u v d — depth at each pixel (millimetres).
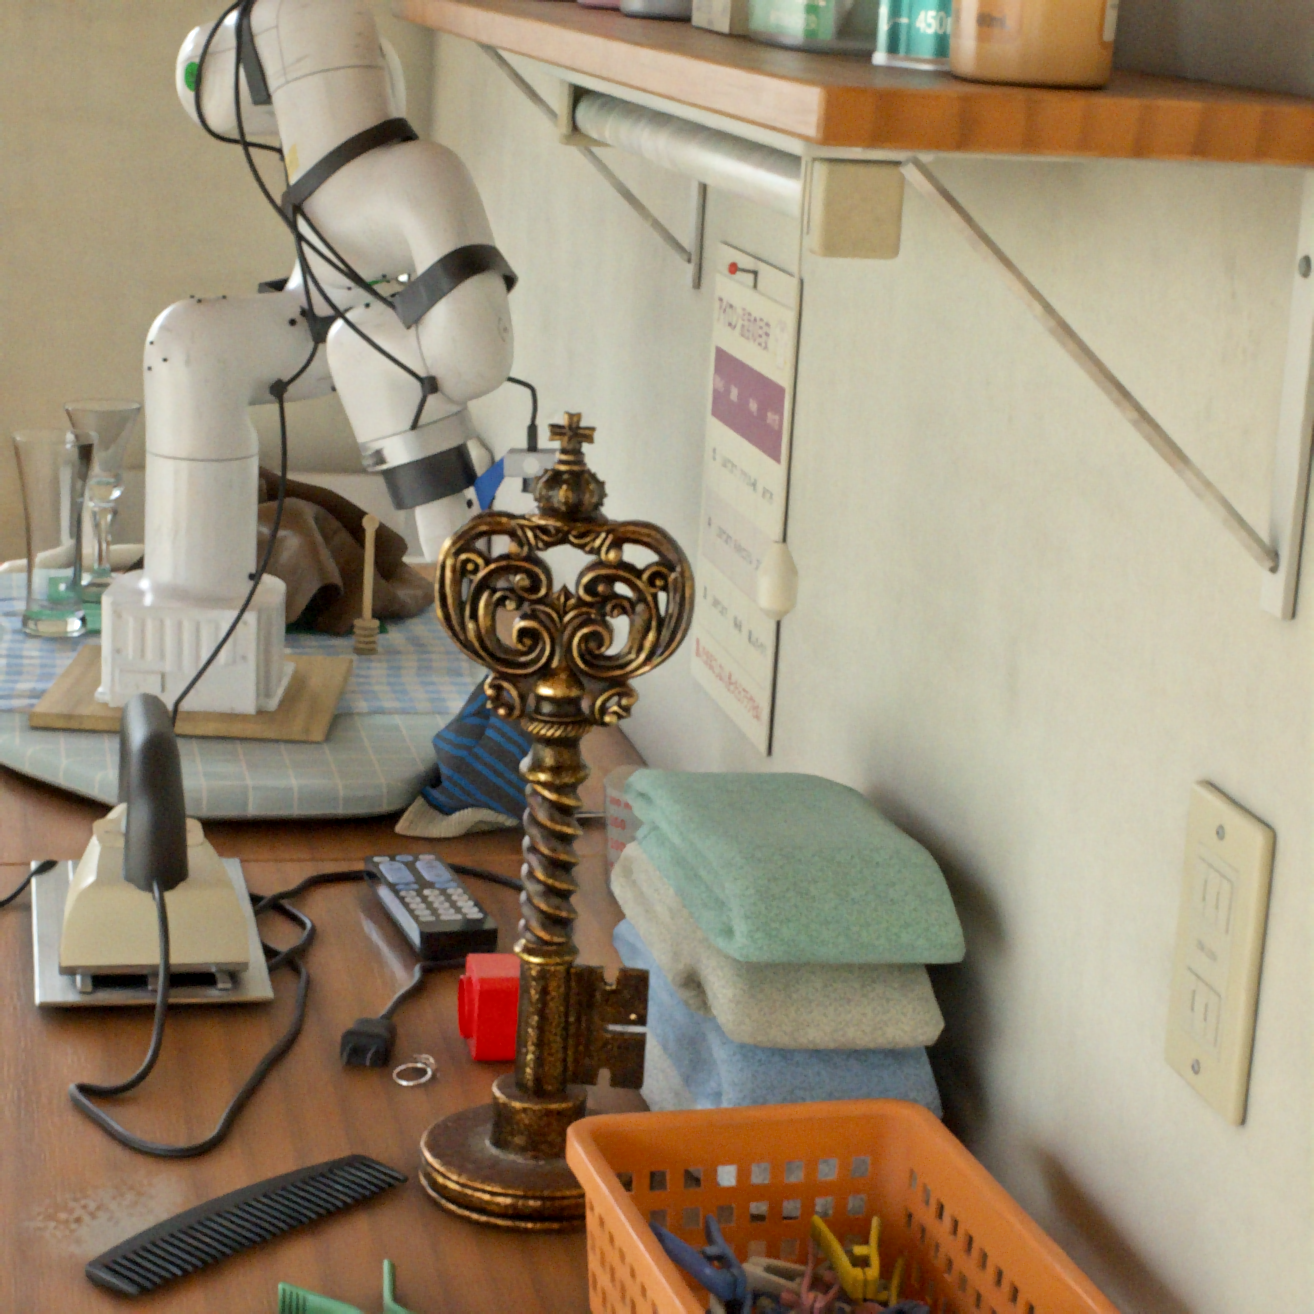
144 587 2111
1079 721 1310
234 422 2080
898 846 1429
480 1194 1380
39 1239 1346
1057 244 1338
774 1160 1324
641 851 1562
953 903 1482
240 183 3256
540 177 2616
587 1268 1347
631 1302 1230
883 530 1600
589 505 1340
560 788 1374
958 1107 1474
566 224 2496
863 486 1637
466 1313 1297
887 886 1394
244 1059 1570
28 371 3257
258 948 1705
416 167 1905
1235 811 1130
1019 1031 1386
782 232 1807
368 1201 1405
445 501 1936
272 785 1955
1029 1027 1373
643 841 1520
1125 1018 1256
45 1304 1284
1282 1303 1102
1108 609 1275
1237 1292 1142
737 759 1916
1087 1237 1299
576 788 1381
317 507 2377
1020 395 1386
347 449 3354
